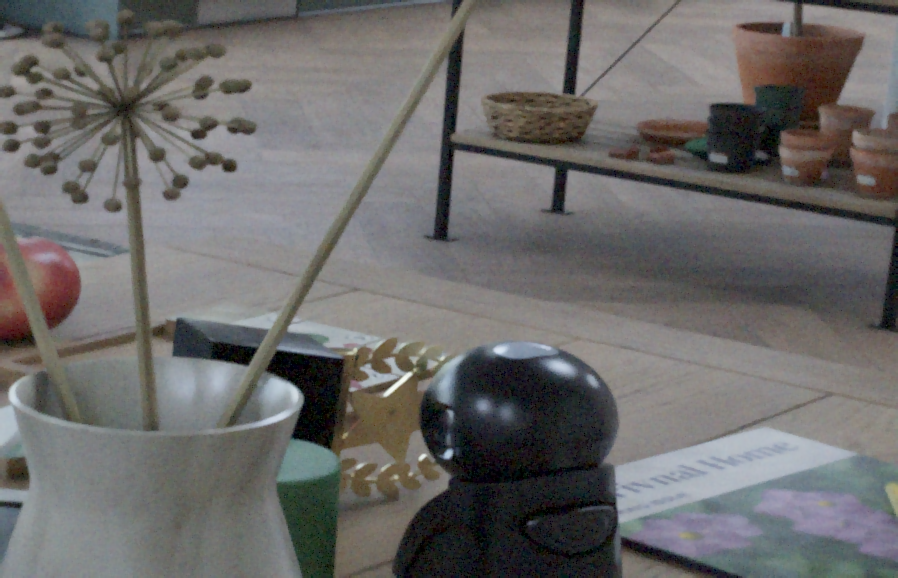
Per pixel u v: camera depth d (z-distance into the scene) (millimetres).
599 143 4594
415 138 5755
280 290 1684
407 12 8028
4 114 5809
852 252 4764
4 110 5862
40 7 7237
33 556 823
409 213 4921
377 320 1617
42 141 665
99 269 1719
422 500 1260
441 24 7775
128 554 807
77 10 7150
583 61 7124
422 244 4650
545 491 1067
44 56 6727
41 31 7199
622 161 4424
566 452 1068
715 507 1255
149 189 5031
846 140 4442
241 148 5525
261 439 808
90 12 7121
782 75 6022
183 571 810
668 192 5264
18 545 833
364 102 6225
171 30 683
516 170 5425
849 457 1351
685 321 4165
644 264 4574
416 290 1703
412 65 6885
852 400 1483
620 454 1353
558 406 1065
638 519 1231
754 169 4410
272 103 6143
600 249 4682
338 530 1208
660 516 1237
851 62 6065
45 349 848
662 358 1557
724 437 1395
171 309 1619
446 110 4611
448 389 1079
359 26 7635
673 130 4742
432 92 6434
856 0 4052
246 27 7490
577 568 1078
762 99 4509
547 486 1067
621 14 8251
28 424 808
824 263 4656
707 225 4947
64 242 4505
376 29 7585
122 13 691
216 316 1545
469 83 6614
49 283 1492
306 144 5612
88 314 1596
